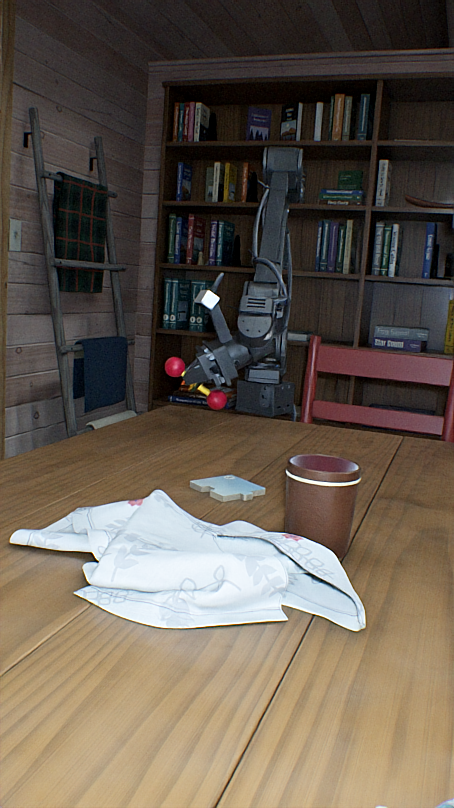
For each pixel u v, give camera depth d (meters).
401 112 2.949
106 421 2.739
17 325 2.610
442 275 2.984
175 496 0.849
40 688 0.430
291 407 1.497
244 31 3.646
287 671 0.471
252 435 1.240
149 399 3.212
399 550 0.715
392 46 4.642
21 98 2.457
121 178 3.220
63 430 3.012
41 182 2.492
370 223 2.773
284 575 0.546
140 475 0.932
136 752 0.376
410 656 0.500
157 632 0.512
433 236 2.724
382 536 0.755
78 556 0.643
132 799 0.340
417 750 0.393
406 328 2.804
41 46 2.524
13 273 2.548
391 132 2.975
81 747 0.377
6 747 0.372
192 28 3.404
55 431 2.952
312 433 1.295
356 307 3.133
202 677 0.456
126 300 3.420
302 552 0.589
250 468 1.008
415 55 2.914
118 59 3.055
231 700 0.432
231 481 0.904
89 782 0.350
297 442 1.213
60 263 2.523
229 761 0.374
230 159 3.229
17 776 0.350
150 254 3.469
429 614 0.571
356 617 0.545
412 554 0.706
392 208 2.723
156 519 0.643
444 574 0.658
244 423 1.347
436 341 3.030
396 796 0.354
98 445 1.085
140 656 0.477
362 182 3.048
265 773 0.366
